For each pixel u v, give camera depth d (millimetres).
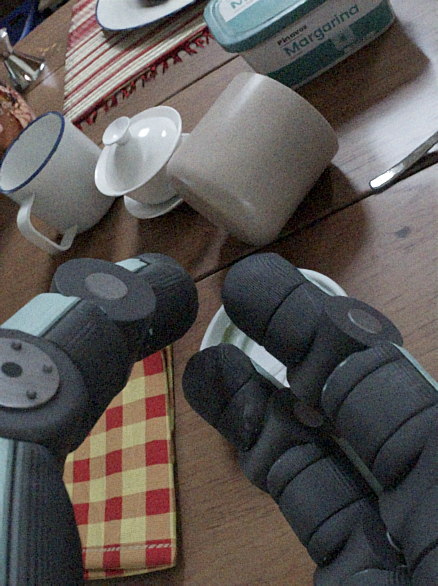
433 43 377
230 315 146
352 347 127
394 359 124
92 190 462
